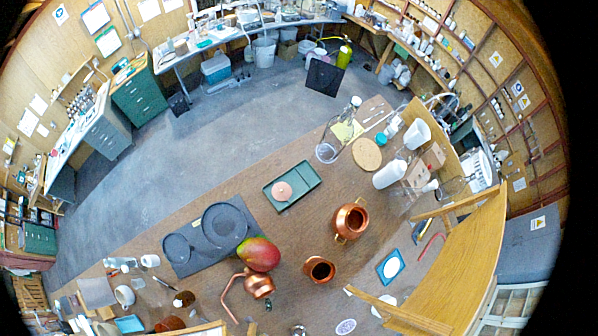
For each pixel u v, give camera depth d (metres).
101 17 0.456
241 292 0.478
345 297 0.468
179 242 0.422
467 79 0.968
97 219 1.239
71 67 0.539
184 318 0.401
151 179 1.503
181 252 0.411
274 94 1.915
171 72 1.834
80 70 0.682
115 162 1.550
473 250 0.146
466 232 0.230
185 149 1.636
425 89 1.872
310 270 0.424
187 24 1.356
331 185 0.632
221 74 1.905
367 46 2.441
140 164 1.557
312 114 1.826
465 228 0.250
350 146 0.694
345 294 0.474
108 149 1.276
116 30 0.743
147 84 1.324
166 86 1.965
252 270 0.483
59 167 0.692
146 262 0.440
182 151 1.628
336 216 0.530
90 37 0.524
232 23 1.308
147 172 1.528
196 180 1.525
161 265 0.485
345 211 0.521
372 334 0.370
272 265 0.442
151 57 1.415
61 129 0.828
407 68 1.978
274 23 1.395
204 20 1.357
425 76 1.725
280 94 1.917
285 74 2.060
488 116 0.838
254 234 0.557
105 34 0.656
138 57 1.198
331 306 0.456
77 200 1.267
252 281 0.423
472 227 0.209
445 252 0.291
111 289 0.371
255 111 1.816
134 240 0.506
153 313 0.380
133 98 1.309
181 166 1.569
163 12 0.997
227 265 0.515
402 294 0.441
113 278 0.403
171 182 1.505
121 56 1.062
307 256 0.537
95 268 0.391
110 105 1.135
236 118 1.778
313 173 0.642
